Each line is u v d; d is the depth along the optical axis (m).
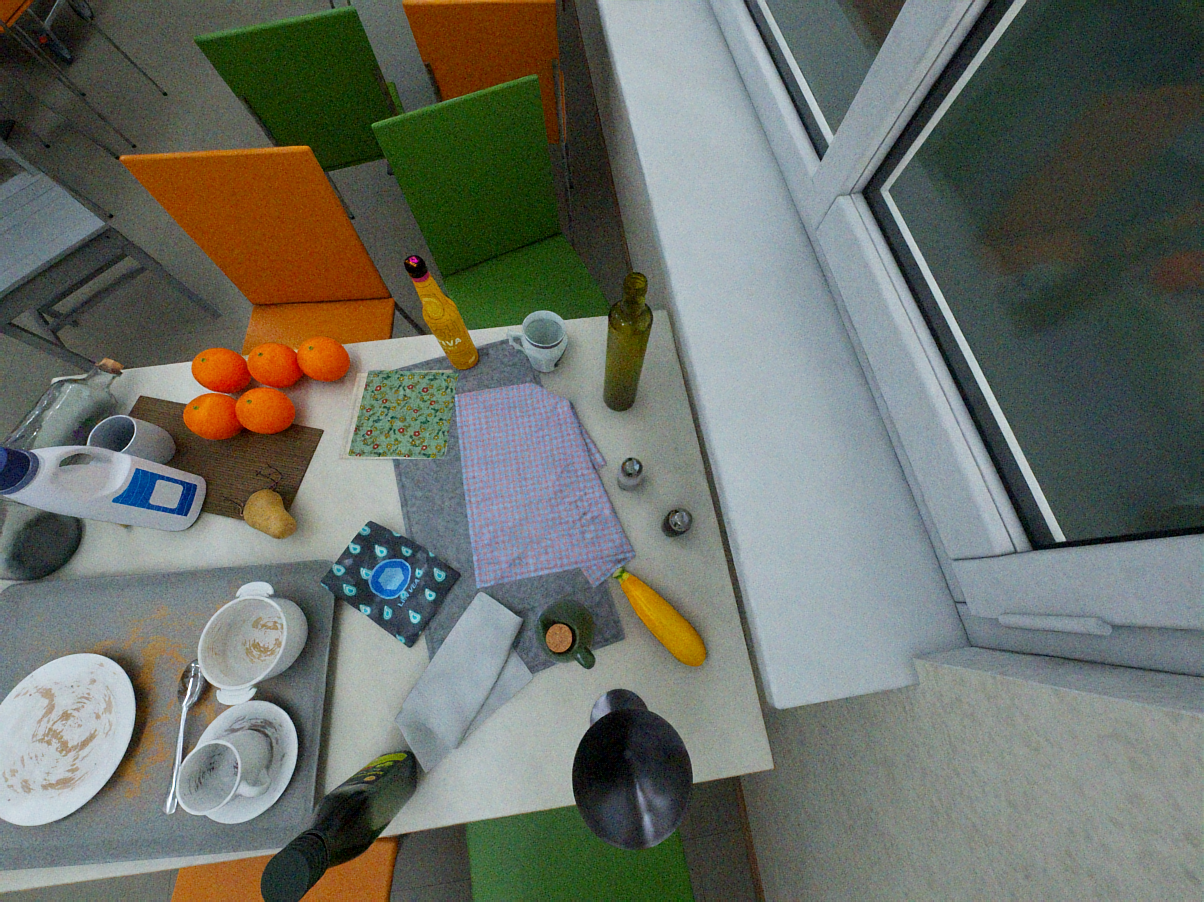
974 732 0.373
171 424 0.682
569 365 0.735
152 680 0.554
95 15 2.331
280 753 0.524
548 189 1.079
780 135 0.666
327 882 0.705
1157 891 0.251
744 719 0.557
